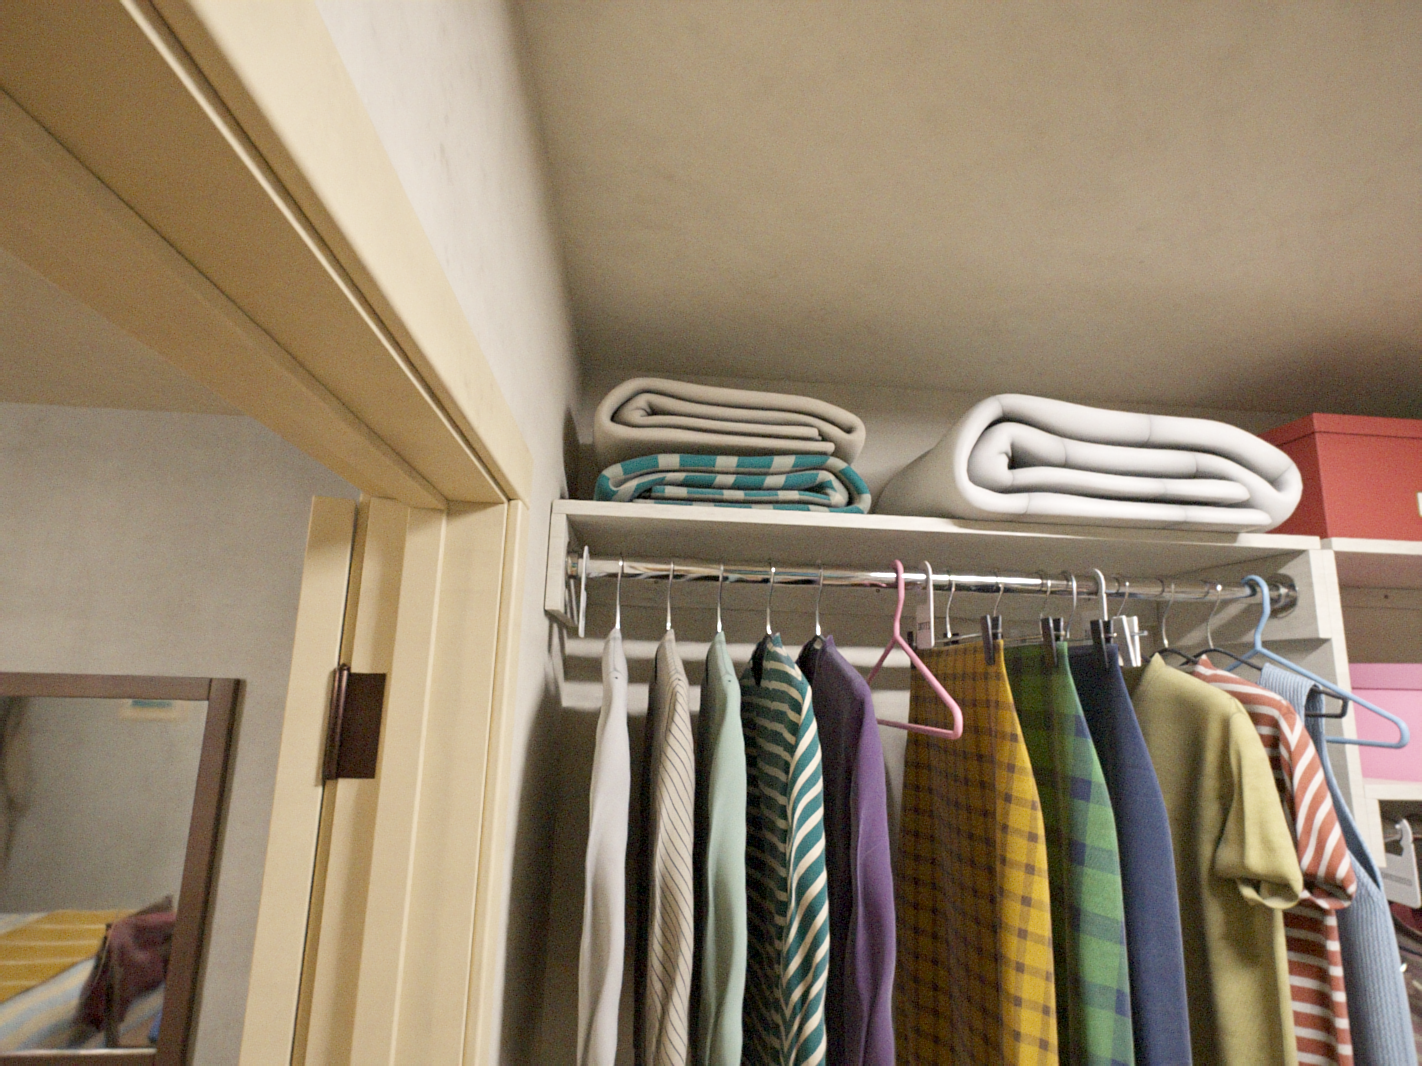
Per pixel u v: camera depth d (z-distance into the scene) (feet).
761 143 2.699
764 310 3.919
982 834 3.163
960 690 3.390
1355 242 3.184
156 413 5.767
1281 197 2.910
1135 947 2.782
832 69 2.363
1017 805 2.829
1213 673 3.359
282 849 2.034
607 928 2.495
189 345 1.129
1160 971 2.731
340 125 0.889
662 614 4.484
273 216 0.860
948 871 3.486
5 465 5.592
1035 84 2.399
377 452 1.662
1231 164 2.736
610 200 3.048
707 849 2.617
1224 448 3.586
